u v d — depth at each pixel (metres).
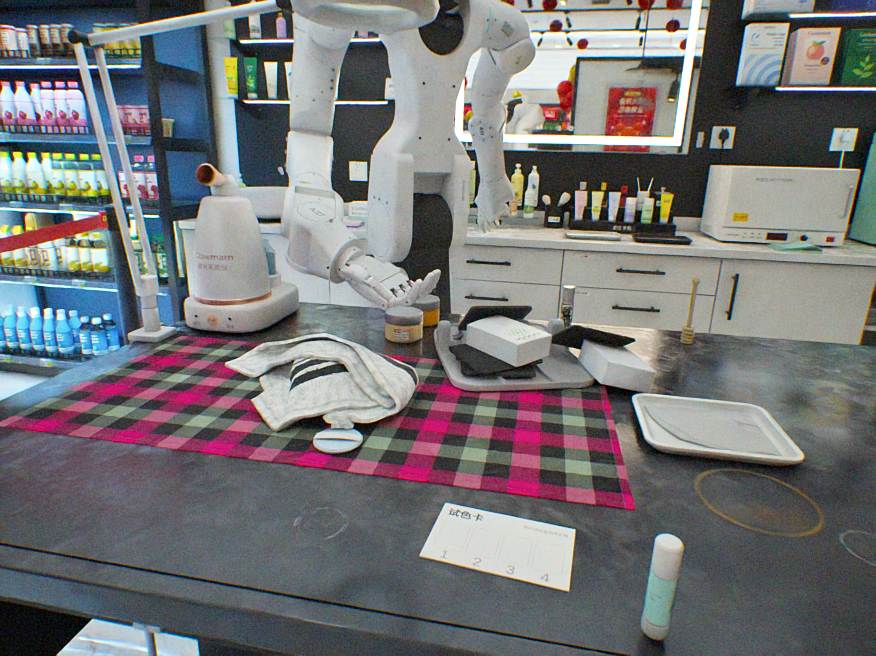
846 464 0.561
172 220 2.445
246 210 0.894
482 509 0.474
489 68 1.331
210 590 0.380
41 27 2.330
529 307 0.819
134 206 0.842
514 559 0.415
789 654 0.341
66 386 0.696
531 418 0.641
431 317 0.974
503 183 1.719
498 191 1.726
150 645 0.428
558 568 0.407
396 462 0.542
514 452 0.566
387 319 0.888
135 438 0.574
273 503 0.475
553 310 2.138
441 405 0.668
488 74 1.352
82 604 0.392
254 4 0.707
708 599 0.383
